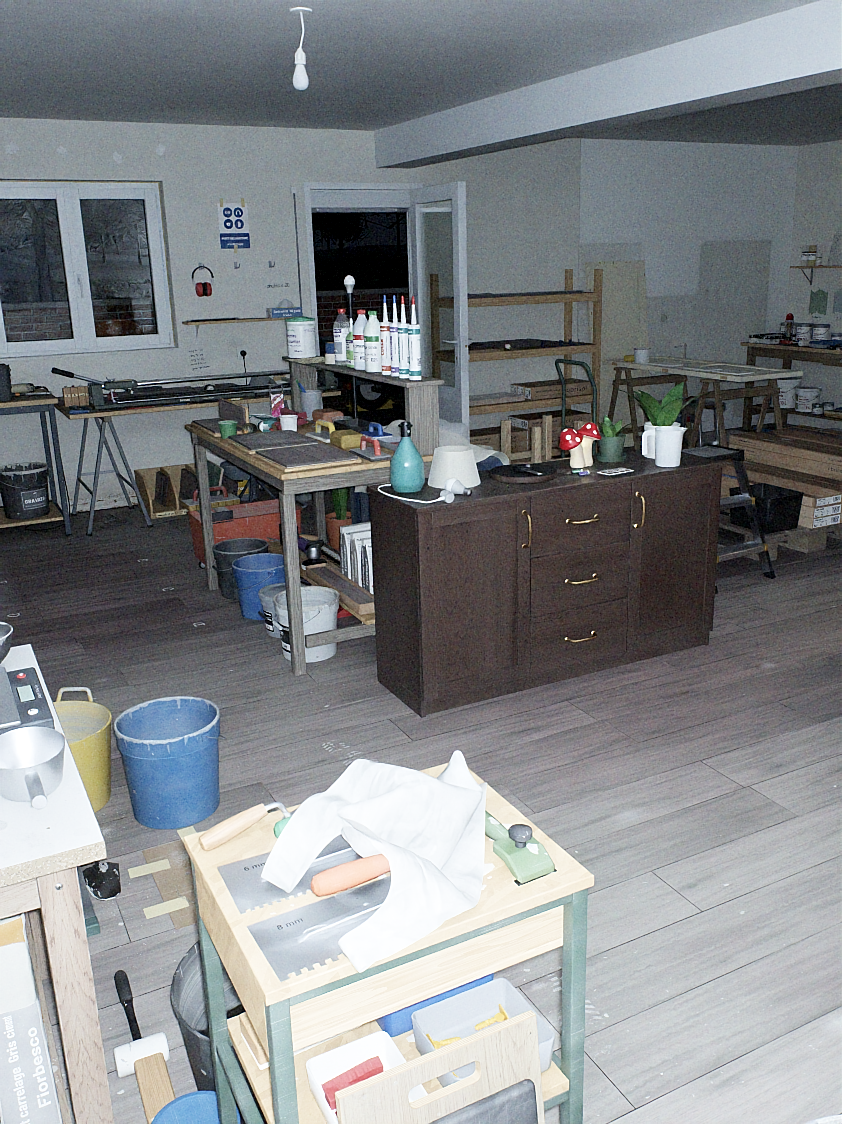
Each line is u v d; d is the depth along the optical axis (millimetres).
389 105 5976
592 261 8252
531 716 3638
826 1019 2174
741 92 4186
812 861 2734
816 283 9034
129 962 2409
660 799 3064
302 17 3655
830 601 4738
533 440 4433
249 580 4616
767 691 3792
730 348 9178
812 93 5946
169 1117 1782
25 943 1720
